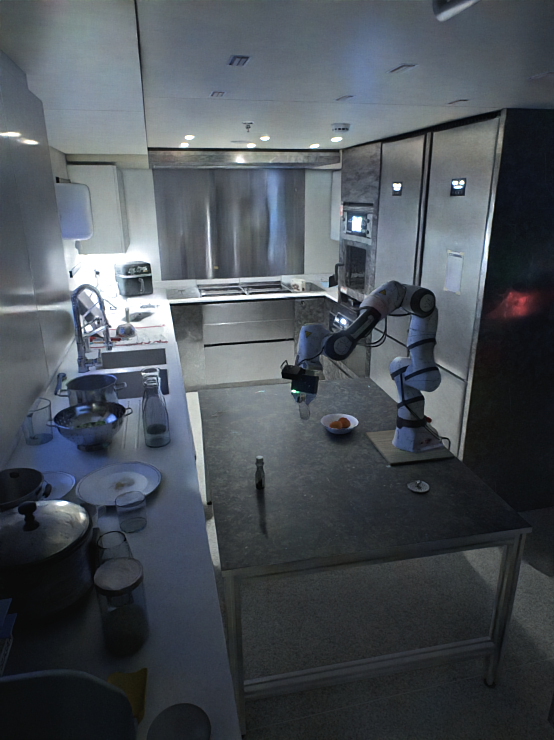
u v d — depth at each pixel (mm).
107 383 2260
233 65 1443
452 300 2790
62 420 1951
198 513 1526
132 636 1046
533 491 3029
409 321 3295
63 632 1113
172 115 2362
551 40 1253
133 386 2795
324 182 5270
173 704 901
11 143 999
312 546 1637
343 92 1867
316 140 3515
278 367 5074
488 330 2594
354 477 2033
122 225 4062
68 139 2840
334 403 2755
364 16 1070
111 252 4044
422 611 2339
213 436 2391
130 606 1112
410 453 2191
